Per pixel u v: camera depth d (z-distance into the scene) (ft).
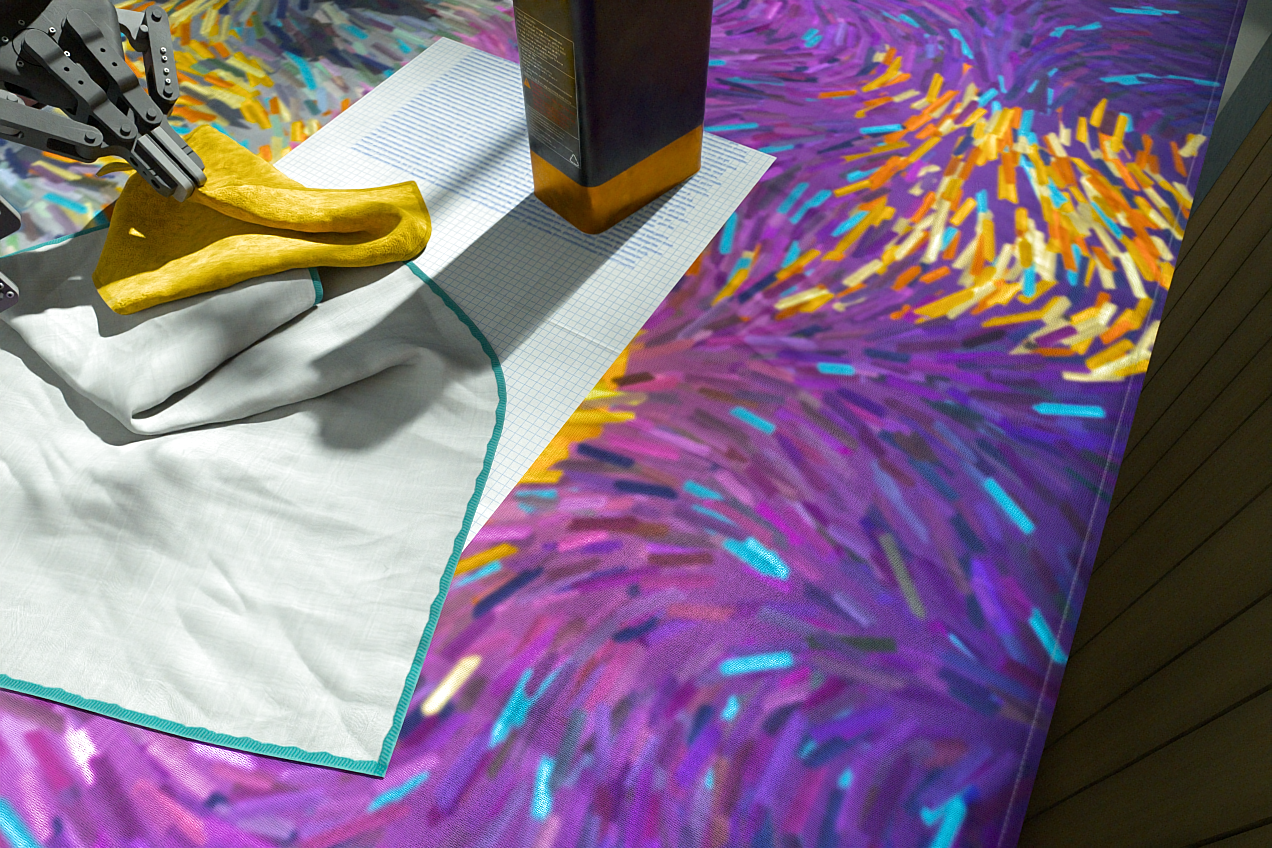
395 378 1.598
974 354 1.641
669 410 1.562
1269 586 2.197
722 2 2.380
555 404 1.569
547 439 1.523
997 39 2.275
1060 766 3.136
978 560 1.388
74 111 1.642
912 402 1.574
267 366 1.570
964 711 1.247
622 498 1.454
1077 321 1.691
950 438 1.527
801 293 1.734
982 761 1.207
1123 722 2.747
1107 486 1.470
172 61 1.692
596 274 1.762
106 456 1.451
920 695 1.261
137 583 1.354
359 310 1.698
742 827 1.157
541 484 1.470
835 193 1.912
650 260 1.787
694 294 1.731
